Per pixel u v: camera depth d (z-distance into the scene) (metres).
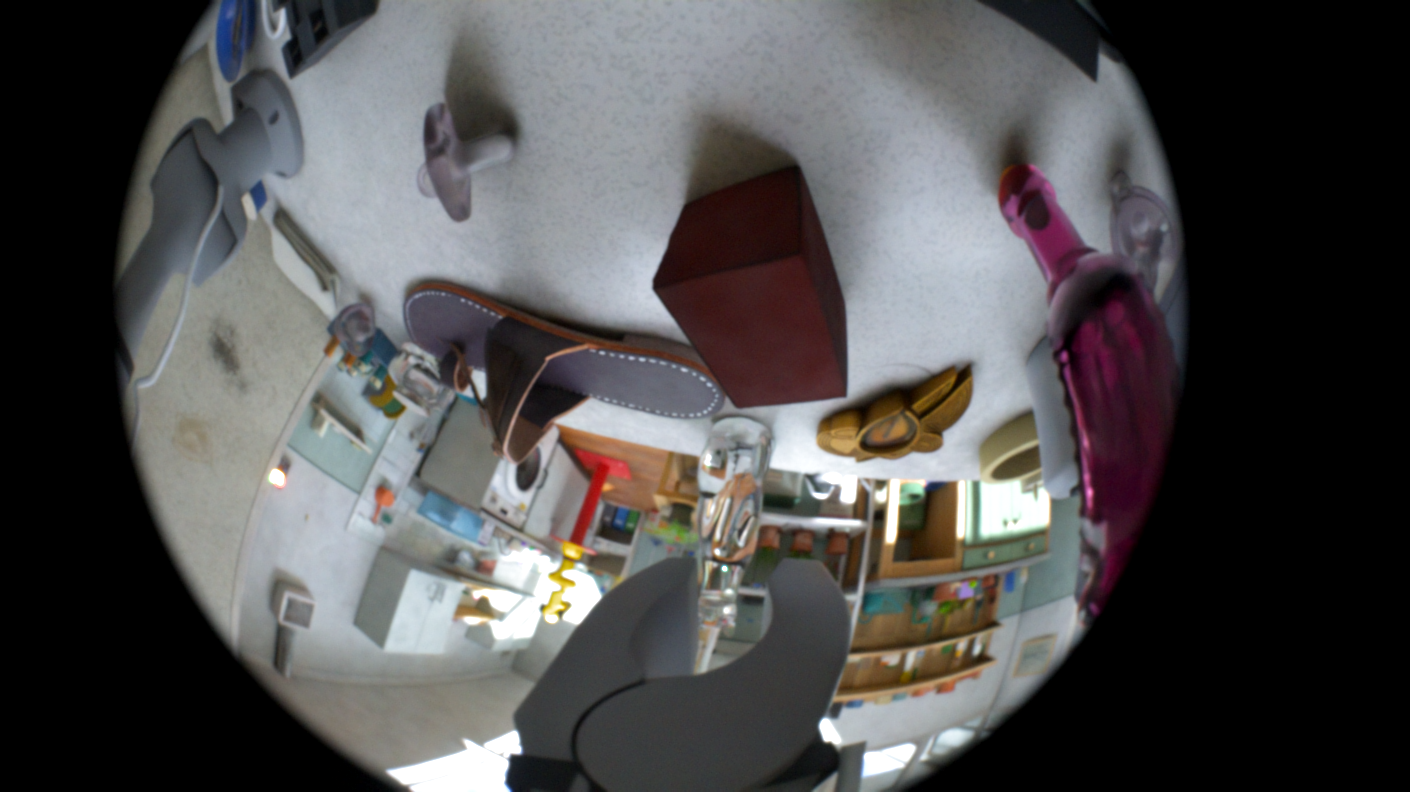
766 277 0.110
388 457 1.858
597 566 4.113
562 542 2.856
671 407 0.262
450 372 0.296
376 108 0.154
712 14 0.099
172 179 0.068
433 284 0.256
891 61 0.090
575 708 0.051
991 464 0.201
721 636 1.597
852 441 0.241
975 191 0.108
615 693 0.058
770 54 0.104
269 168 0.174
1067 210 0.087
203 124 0.084
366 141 0.173
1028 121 0.076
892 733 0.767
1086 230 0.085
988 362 0.166
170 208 0.073
